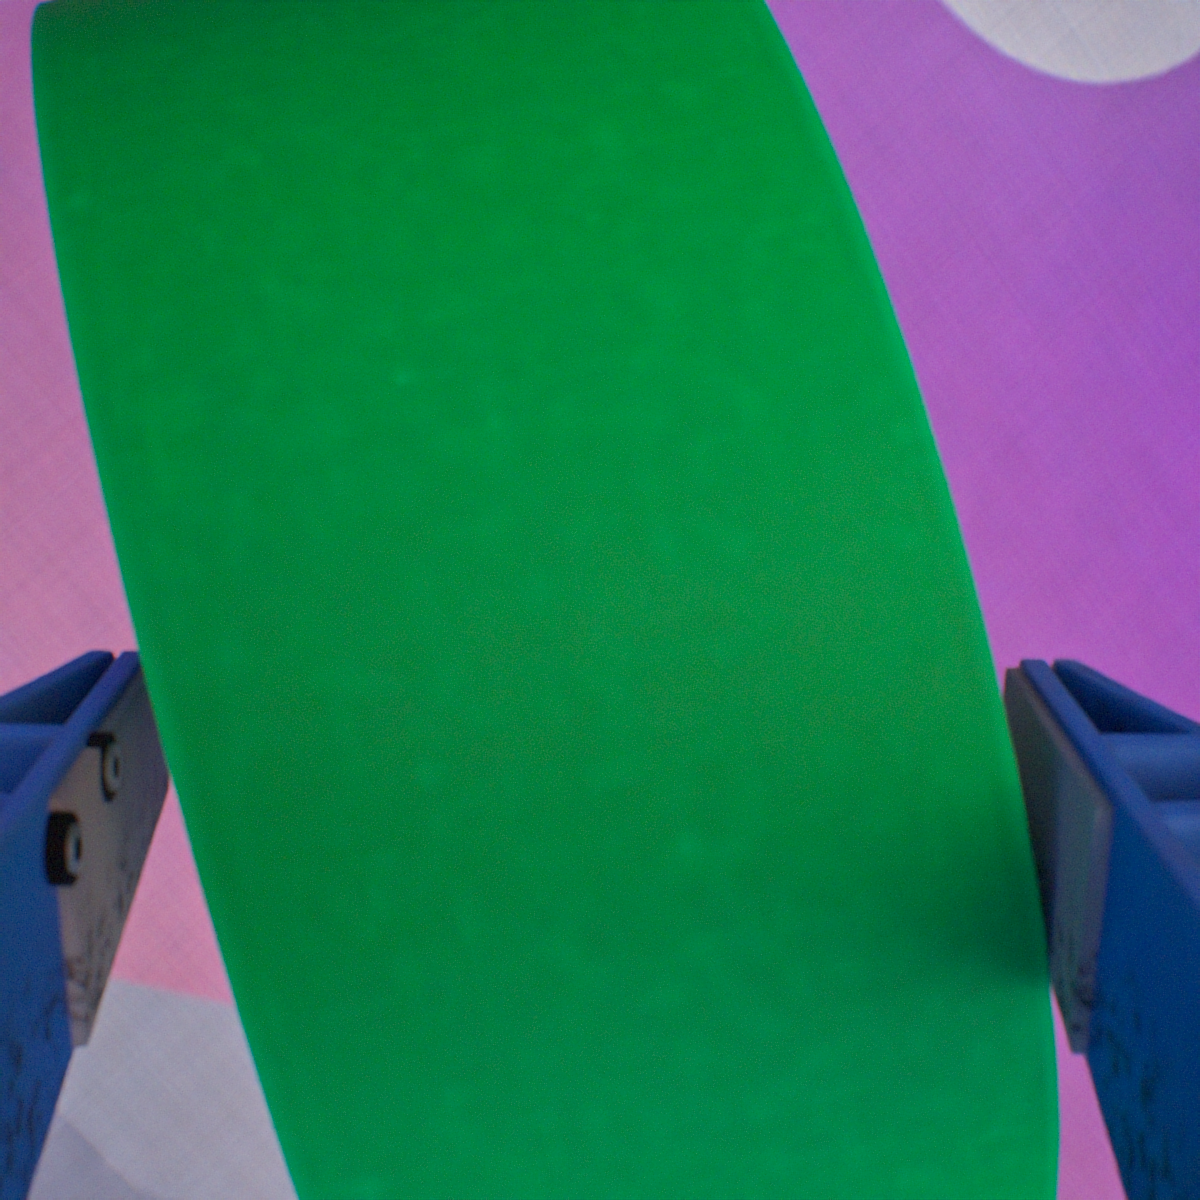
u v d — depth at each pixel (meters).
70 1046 0.129
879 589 0.130
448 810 0.128
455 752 0.128
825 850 0.131
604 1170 0.136
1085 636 0.645
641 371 0.131
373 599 0.128
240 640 0.127
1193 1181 0.107
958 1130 0.141
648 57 0.142
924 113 0.614
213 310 0.133
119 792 0.139
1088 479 0.641
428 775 0.128
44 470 0.535
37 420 0.534
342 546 0.128
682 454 0.130
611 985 0.131
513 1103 0.133
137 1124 0.554
